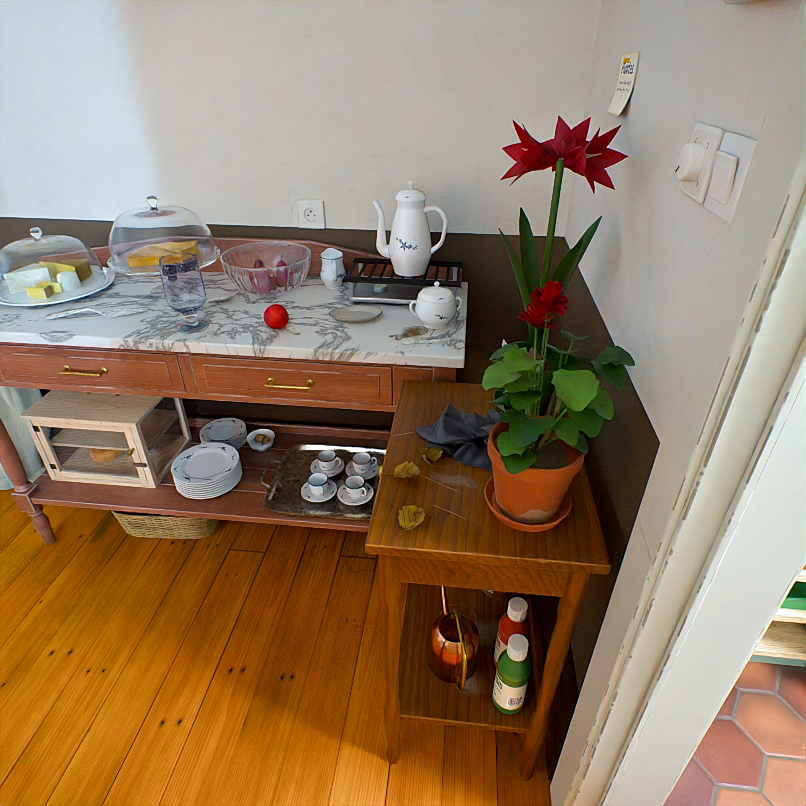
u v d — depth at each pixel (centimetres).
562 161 91.4
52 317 142.0
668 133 79.9
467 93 142.3
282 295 156.9
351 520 164.8
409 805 121.6
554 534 87.9
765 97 53.9
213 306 150.0
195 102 150.6
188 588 170.2
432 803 121.9
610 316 104.7
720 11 65.2
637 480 83.7
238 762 128.8
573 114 142.2
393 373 132.6
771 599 71.2
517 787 124.7
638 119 94.8
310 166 156.3
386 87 143.6
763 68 54.6
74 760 128.9
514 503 86.9
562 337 152.1
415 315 138.5
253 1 136.6
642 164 91.0
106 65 148.0
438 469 101.4
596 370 73.4
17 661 149.7
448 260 166.6
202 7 138.5
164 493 174.4
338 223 164.2
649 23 92.1
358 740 133.0
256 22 138.9
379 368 132.1
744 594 71.2
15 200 171.4
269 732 134.4
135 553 181.9
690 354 63.7
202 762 128.7
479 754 130.5
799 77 45.7
